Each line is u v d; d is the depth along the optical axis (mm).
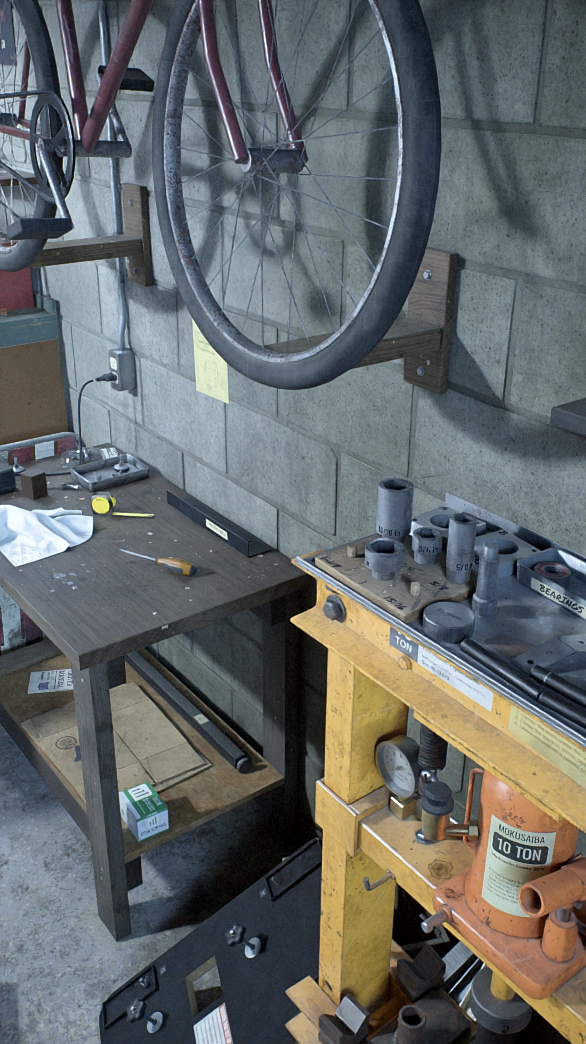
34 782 2645
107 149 1731
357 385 1803
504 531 1011
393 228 1127
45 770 2420
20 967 2110
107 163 2360
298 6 1667
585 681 797
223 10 1838
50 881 2330
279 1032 1693
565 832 878
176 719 2521
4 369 2763
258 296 1988
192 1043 1791
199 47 1932
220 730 2482
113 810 2021
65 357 2872
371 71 1568
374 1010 1309
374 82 1569
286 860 1962
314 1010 1247
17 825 2498
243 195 1939
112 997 1985
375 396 1770
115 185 2328
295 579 2062
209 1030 1787
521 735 829
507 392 1516
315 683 2198
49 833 2473
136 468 2584
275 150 1251
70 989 2062
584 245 1328
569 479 1454
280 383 1358
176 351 2324
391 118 1566
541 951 909
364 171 1641
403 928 2071
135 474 2508
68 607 1941
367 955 1246
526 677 780
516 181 1392
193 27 1379
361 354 1227
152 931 2200
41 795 2599
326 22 1622
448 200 1506
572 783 789
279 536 2170
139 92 2156
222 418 2229
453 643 846
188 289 1508
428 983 1261
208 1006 1827
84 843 2443
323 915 1221
